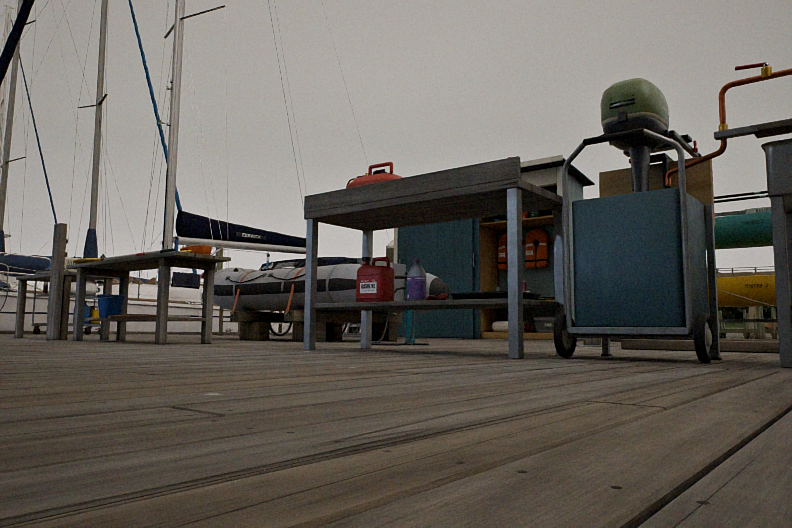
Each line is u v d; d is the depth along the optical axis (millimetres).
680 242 2442
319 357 2597
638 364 2284
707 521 388
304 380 1426
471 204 3128
